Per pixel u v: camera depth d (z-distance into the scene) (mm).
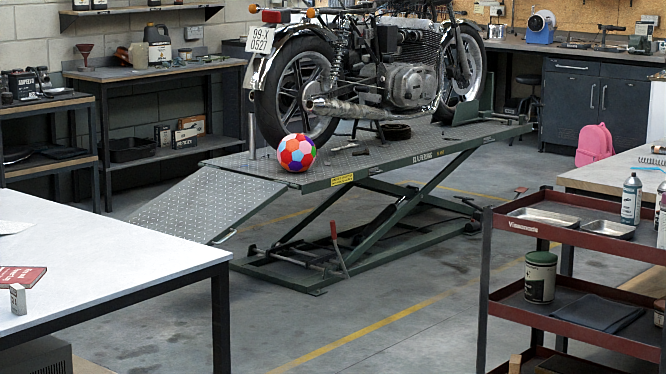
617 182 3905
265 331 4635
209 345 4474
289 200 6904
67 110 6693
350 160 5344
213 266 3096
